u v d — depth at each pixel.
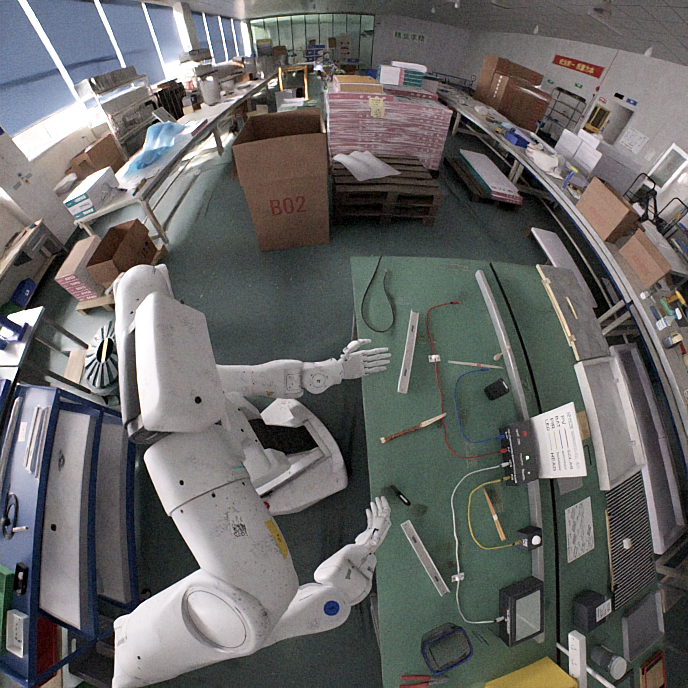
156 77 3.367
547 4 1.924
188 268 2.117
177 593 0.130
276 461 0.490
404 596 0.539
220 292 1.986
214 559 0.147
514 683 0.297
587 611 0.368
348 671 0.761
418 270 1.103
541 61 4.582
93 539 0.663
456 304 1.028
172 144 2.190
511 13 3.088
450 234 2.374
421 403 0.843
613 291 2.175
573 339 0.944
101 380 0.976
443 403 0.843
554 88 4.497
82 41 1.370
